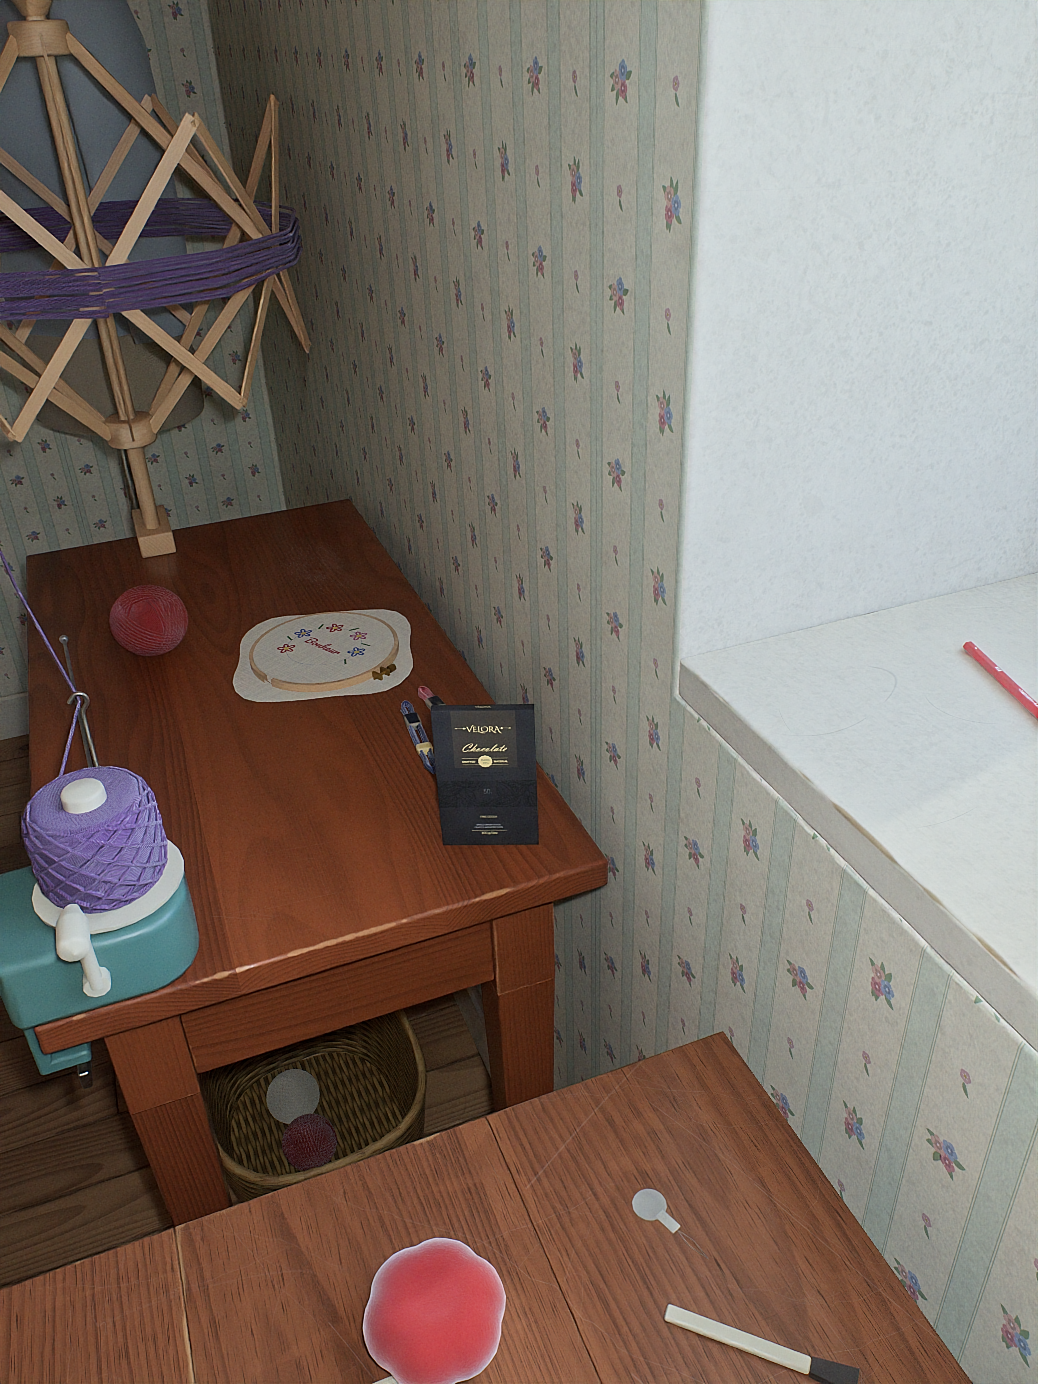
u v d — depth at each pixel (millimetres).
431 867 882
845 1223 591
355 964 890
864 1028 619
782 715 672
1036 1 604
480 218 900
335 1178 626
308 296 1650
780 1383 524
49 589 1350
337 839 916
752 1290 563
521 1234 593
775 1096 748
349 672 1131
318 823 936
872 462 718
